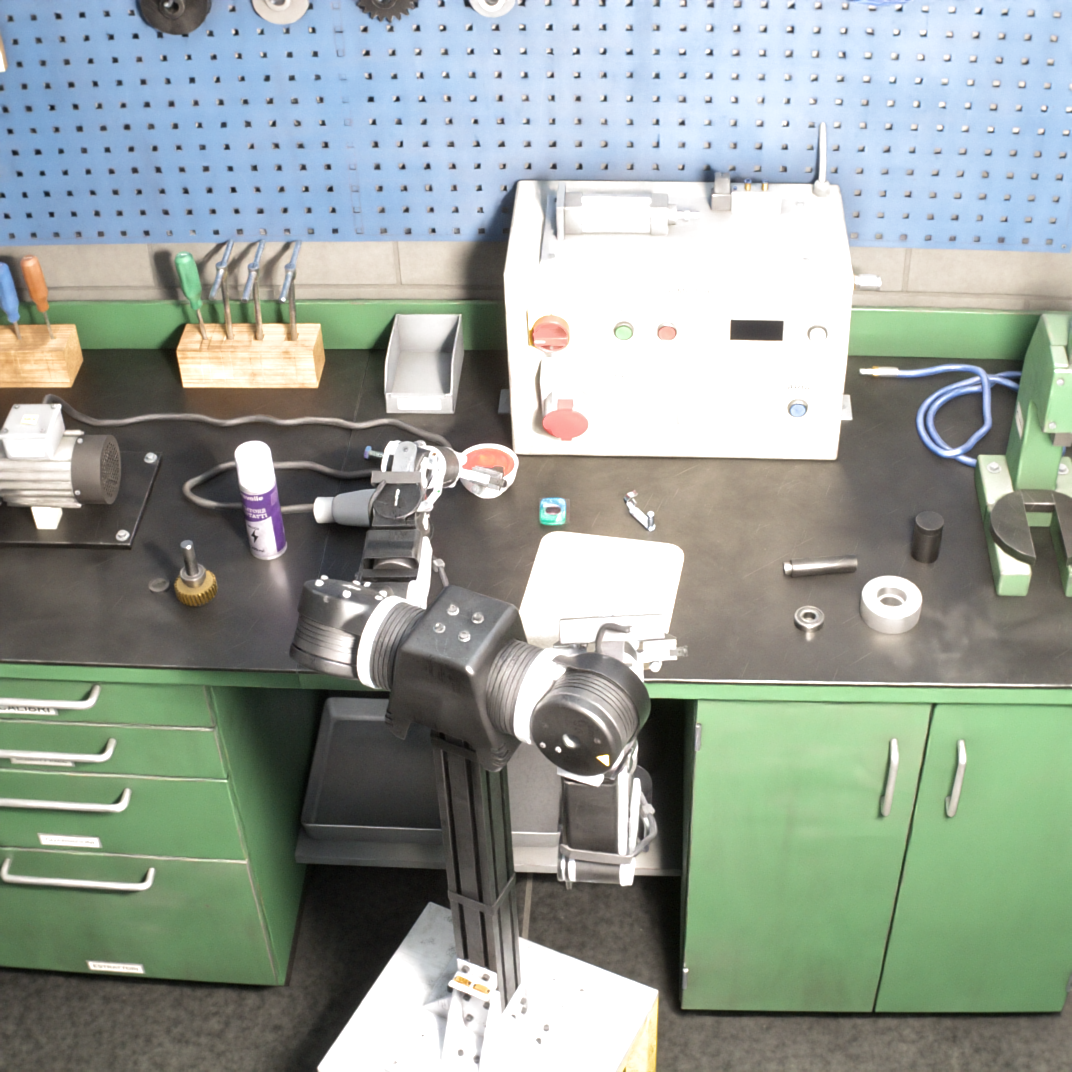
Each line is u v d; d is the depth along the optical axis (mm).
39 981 2959
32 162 2614
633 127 2515
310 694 3066
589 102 2493
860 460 2550
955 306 2708
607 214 2402
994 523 2342
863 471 2531
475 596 1868
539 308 2399
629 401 2504
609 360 2458
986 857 2483
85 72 2505
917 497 2483
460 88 2492
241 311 2769
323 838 2955
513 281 2381
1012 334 2696
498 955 2175
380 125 2540
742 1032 2846
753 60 2429
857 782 2389
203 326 2702
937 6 2350
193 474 2579
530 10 2402
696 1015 2876
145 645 2309
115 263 2760
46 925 2763
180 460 2605
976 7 2345
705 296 2376
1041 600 2314
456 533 2458
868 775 2378
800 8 2370
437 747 1937
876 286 2449
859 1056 2798
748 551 2409
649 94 2478
